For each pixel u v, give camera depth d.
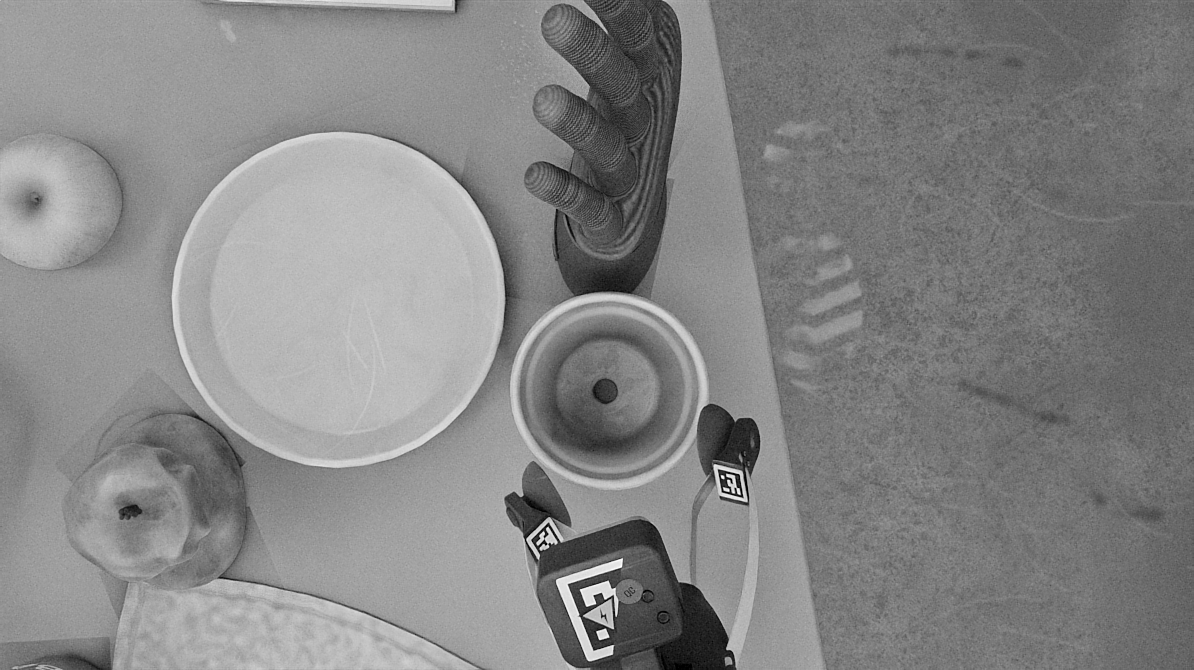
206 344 0.919
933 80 1.678
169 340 0.929
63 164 0.868
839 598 1.659
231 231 0.926
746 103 1.677
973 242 1.672
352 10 0.935
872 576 1.660
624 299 0.833
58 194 0.868
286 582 0.924
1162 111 1.677
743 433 0.814
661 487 0.926
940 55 1.679
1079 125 1.676
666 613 0.647
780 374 1.667
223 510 0.893
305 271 0.926
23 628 0.923
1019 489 1.663
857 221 1.673
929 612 1.659
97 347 0.929
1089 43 1.679
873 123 1.677
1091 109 1.677
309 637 0.919
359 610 0.923
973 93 1.678
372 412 0.923
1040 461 1.664
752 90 1.678
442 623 0.923
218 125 0.933
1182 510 1.662
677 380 0.876
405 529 0.925
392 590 0.924
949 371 1.667
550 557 0.653
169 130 0.933
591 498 0.925
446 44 0.935
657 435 0.883
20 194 0.875
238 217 0.926
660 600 0.645
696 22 0.935
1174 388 1.667
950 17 1.680
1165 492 1.663
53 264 0.885
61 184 0.867
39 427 0.927
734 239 0.931
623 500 0.925
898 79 1.678
